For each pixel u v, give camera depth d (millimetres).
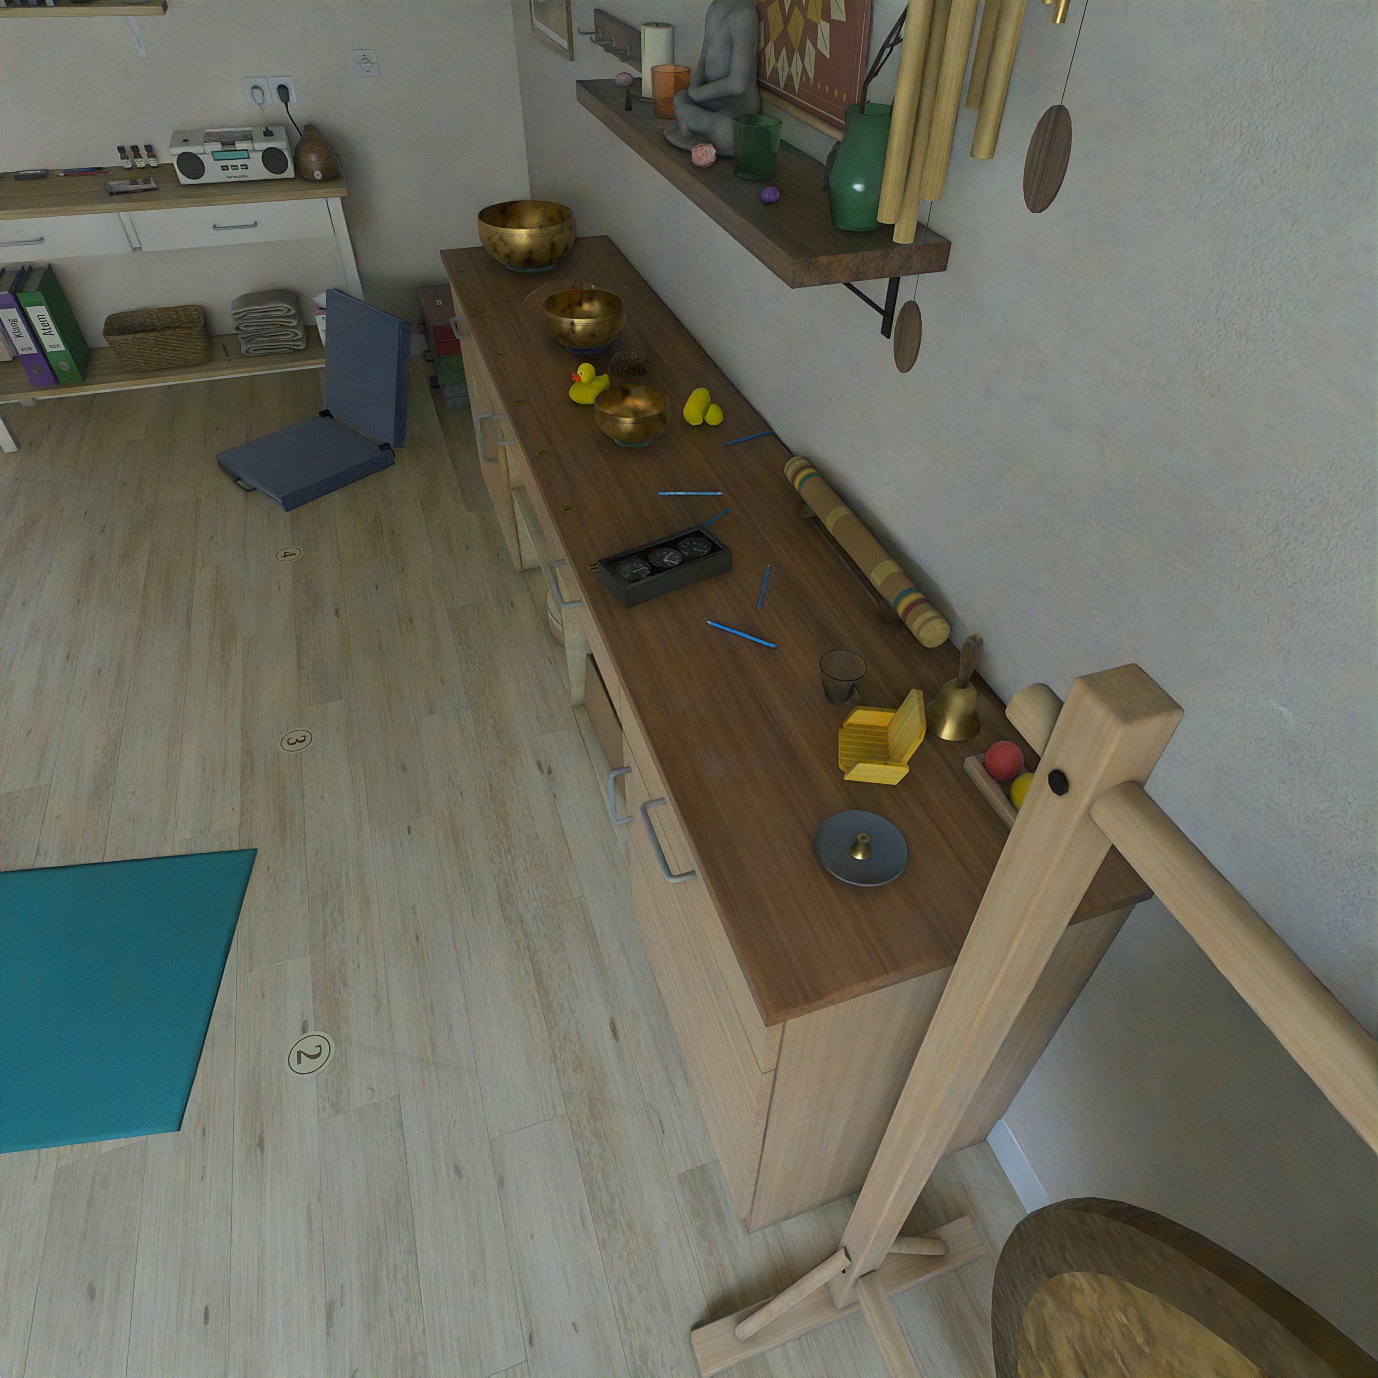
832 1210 1513
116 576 2742
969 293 1141
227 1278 1428
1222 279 802
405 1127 1597
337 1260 1448
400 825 2079
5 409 3496
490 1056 1691
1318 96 693
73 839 2034
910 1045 1148
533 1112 1619
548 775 2197
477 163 3533
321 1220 1489
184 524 2952
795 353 1655
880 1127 1336
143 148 3167
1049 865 586
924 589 1403
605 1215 1501
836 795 1129
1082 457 1014
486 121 3452
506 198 3648
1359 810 789
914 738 1100
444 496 3106
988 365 1136
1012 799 1088
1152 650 978
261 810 2103
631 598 1384
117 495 3070
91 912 1894
